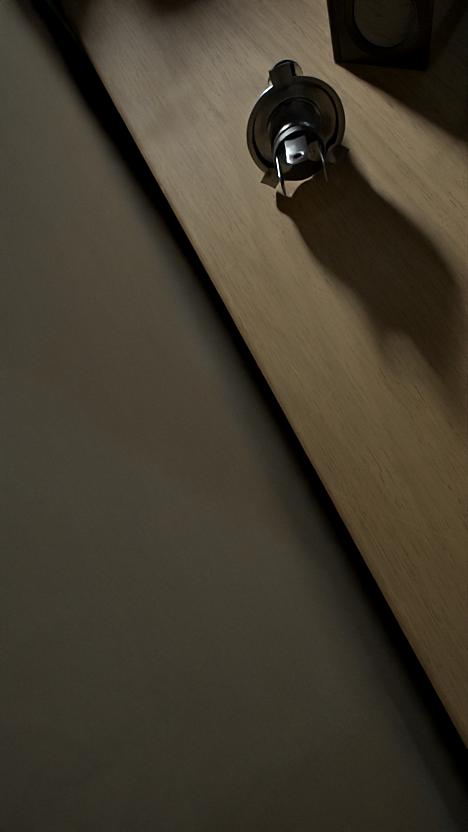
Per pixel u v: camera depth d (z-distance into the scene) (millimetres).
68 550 53
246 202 202
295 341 179
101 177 193
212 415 146
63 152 156
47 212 109
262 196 200
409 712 169
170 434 103
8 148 108
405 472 154
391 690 162
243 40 224
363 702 124
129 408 91
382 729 126
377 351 167
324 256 182
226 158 212
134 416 91
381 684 153
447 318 160
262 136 179
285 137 159
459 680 136
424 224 170
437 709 231
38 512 52
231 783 56
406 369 161
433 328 161
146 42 251
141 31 254
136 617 58
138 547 67
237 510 117
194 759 53
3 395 58
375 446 160
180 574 73
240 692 70
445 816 136
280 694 82
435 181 172
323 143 162
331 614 144
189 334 181
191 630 67
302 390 174
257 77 216
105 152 240
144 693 51
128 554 63
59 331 81
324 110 171
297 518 177
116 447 77
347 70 198
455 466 149
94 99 329
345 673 124
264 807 60
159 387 114
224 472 124
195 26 239
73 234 118
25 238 89
